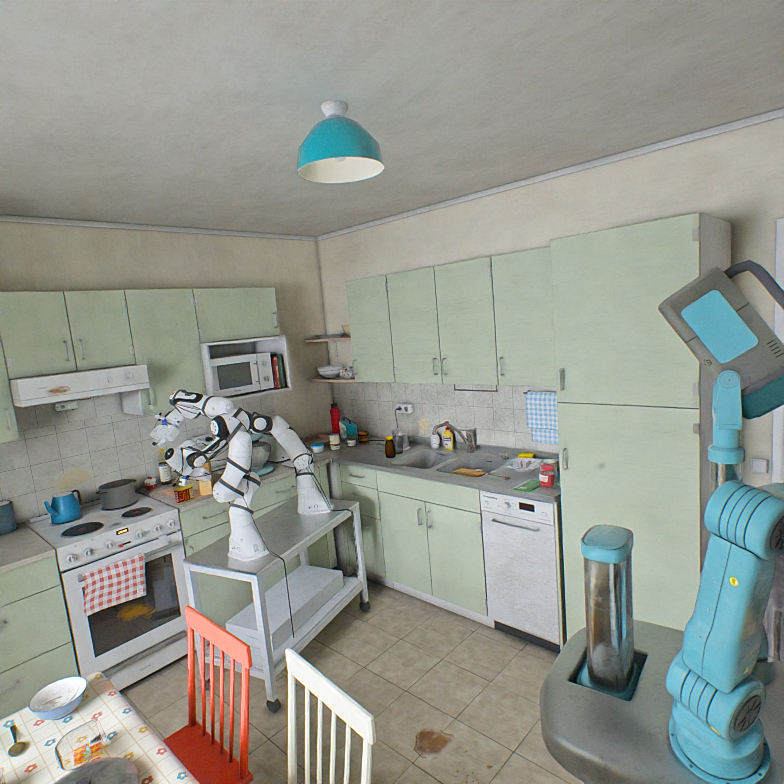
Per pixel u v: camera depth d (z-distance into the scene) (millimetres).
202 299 3230
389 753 2215
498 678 2608
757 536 726
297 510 3136
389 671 2732
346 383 4316
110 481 3178
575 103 1913
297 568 3291
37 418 2890
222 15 1197
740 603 768
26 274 2835
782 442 2351
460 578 3050
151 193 2592
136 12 1159
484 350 2984
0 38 1210
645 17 1367
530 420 3115
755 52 1628
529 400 3096
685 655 854
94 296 2786
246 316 3459
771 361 871
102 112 1642
